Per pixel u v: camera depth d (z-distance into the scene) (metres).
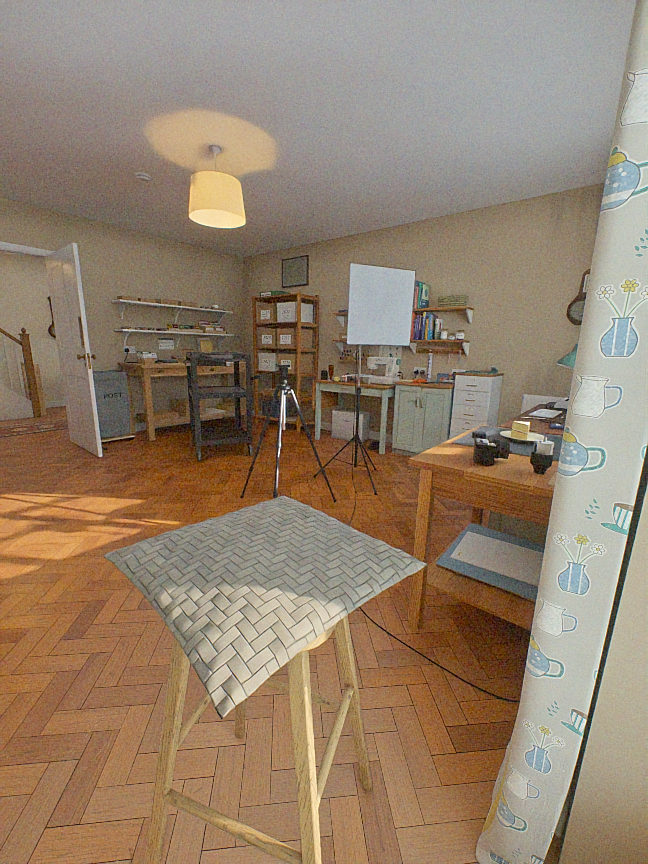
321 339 5.031
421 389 3.782
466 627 1.554
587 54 1.699
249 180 3.069
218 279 5.478
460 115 2.160
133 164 2.840
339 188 3.185
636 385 0.526
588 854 0.788
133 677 1.287
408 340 2.826
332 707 0.909
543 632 0.648
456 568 1.595
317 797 0.645
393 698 1.231
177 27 1.604
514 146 2.473
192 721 0.773
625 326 0.520
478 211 3.567
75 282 3.385
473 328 3.771
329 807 0.935
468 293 3.746
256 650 0.472
